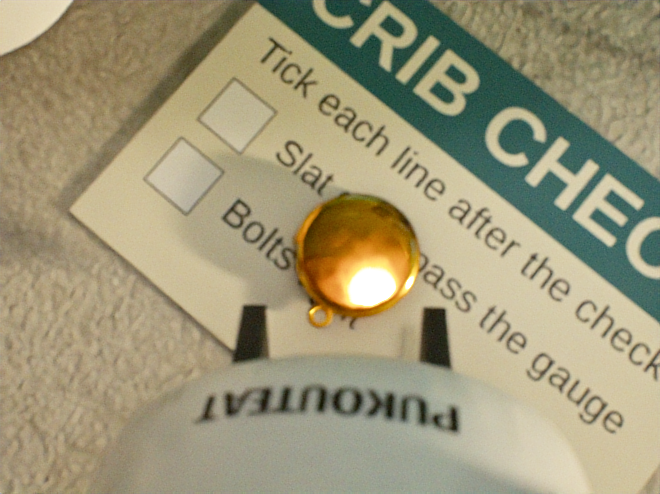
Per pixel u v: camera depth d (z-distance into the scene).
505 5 0.194
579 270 0.183
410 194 0.186
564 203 0.185
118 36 0.193
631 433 0.178
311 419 0.113
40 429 0.179
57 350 0.181
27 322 0.182
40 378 0.181
